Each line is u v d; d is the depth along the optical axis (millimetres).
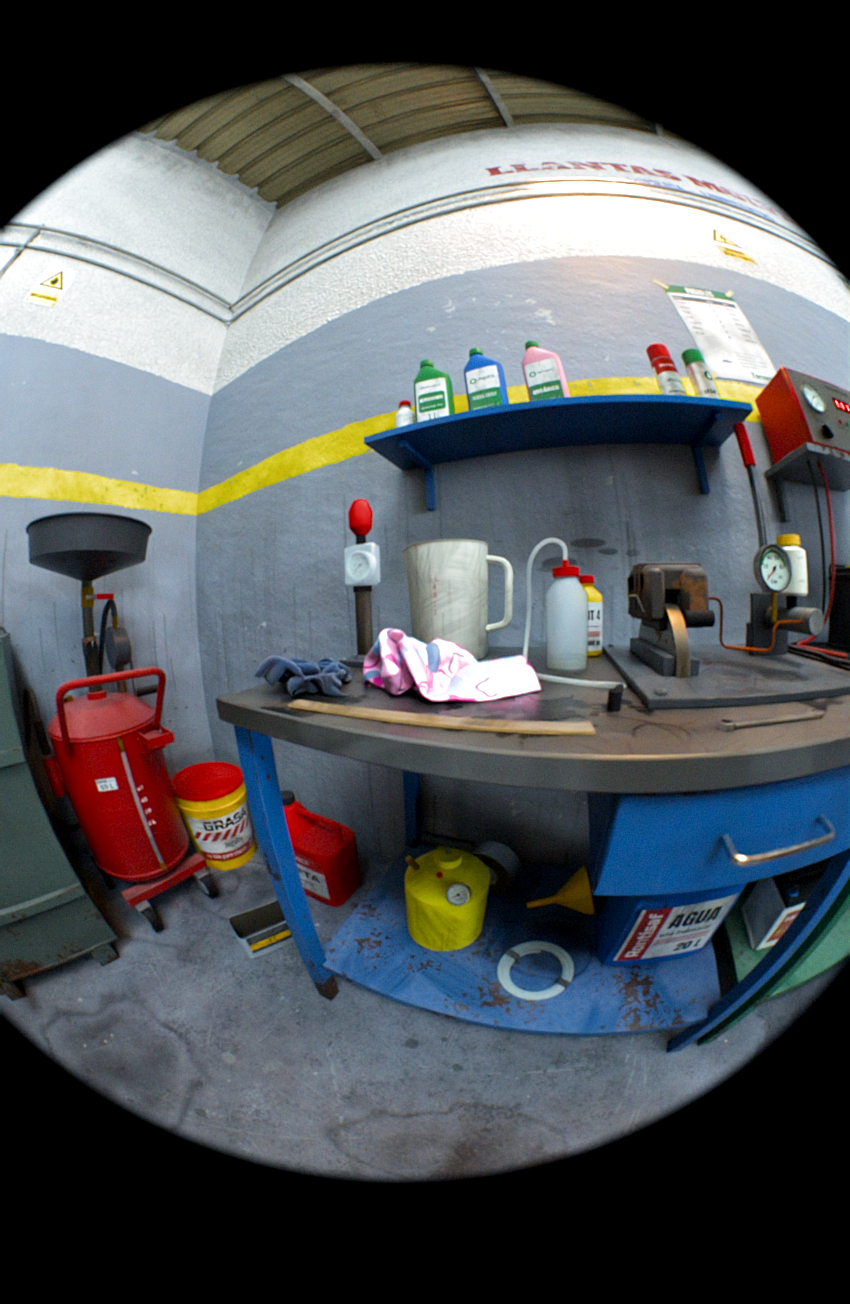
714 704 257
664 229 347
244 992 447
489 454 816
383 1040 353
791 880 210
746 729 189
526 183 500
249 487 1252
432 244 793
